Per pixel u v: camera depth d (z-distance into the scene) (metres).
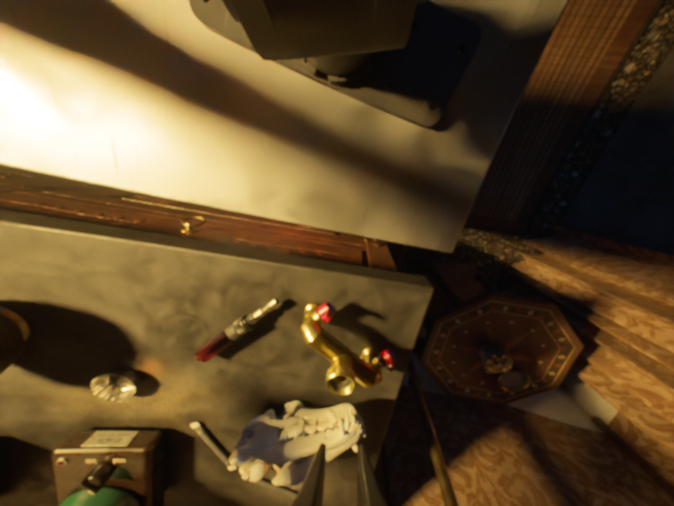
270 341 0.356
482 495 0.634
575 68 0.982
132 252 0.314
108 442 0.387
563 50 0.965
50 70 0.232
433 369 0.790
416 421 0.767
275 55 0.125
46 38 0.225
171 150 0.248
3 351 0.311
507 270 1.265
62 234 0.309
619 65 0.980
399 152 0.241
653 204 1.142
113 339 0.360
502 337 0.740
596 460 0.783
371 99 0.219
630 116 1.034
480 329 0.734
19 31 0.225
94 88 0.234
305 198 0.259
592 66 0.980
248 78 0.226
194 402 0.398
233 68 0.224
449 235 0.268
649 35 0.963
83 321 0.350
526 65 0.218
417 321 0.337
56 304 0.342
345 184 0.253
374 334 0.346
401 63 0.210
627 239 1.194
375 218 0.264
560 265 1.050
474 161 0.242
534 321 0.718
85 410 0.404
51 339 0.361
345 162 0.246
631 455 0.814
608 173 1.101
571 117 1.031
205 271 0.321
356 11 0.106
